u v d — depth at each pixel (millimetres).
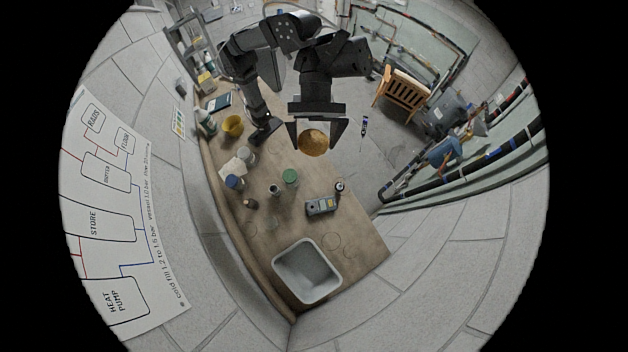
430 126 1510
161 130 294
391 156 1583
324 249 496
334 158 1583
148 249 122
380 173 1520
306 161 602
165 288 107
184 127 469
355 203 545
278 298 406
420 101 1189
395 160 1566
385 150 1609
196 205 360
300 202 552
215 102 731
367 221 521
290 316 363
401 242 501
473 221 206
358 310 283
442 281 165
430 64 1095
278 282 457
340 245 498
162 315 61
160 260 136
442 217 387
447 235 284
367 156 1585
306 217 534
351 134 1678
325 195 558
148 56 174
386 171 1525
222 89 794
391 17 940
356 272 461
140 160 177
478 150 378
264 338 201
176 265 168
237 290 290
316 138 306
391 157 1579
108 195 68
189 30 864
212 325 131
